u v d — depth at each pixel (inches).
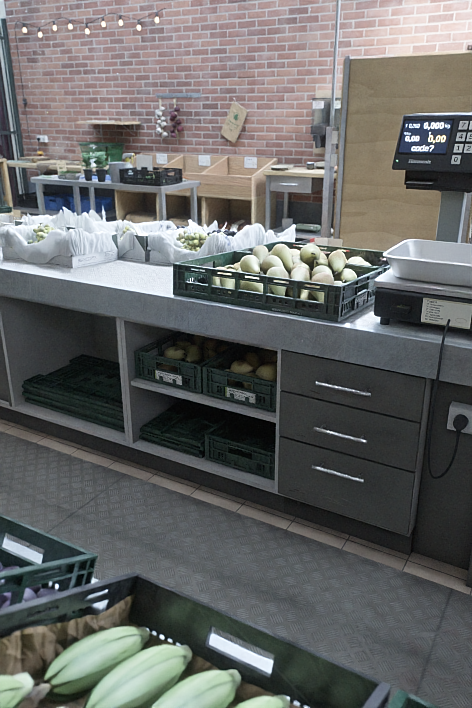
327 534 81.90
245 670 32.46
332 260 81.90
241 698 32.14
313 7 229.86
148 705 28.89
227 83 256.26
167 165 267.19
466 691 60.10
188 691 28.17
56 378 107.94
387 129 146.63
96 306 87.27
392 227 153.37
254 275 74.75
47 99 306.40
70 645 31.69
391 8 217.08
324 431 73.61
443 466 72.73
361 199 155.02
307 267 81.58
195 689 28.45
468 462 71.01
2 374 107.80
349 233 159.40
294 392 76.03
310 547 79.47
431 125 72.88
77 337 117.33
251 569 75.67
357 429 73.22
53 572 35.37
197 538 81.14
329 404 74.06
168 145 279.99
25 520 84.89
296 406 76.55
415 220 150.05
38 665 29.66
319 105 229.58
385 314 69.36
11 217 136.98
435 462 73.08
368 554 78.25
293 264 85.33
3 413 112.01
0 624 27.38
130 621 35.95
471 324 64.97
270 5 237.45
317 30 231.66
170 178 189.31
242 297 76.83
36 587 37.99
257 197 245.95
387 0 216.86
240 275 76.14
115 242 107.20
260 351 94.19
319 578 74.23
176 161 272.23
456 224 77.97
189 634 34.18
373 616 68.74
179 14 257.22
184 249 103.00
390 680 61.15
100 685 27.51
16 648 28.15
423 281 68.28
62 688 28.28
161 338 95.54
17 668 28.66
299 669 31.23
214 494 90.44
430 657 63.69
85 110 297.00
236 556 77.86
